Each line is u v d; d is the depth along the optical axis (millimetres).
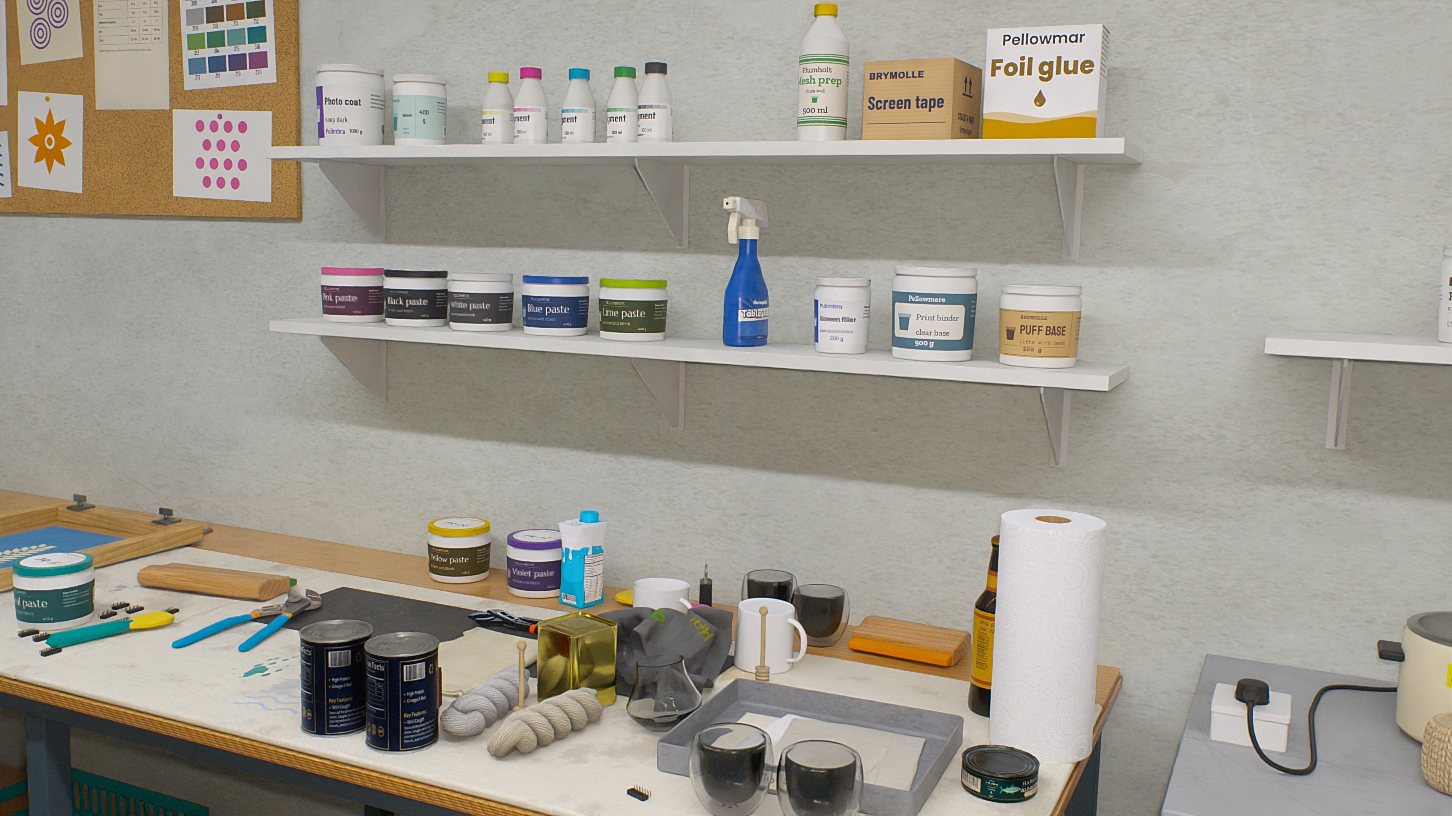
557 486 2213
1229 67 1687
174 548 2358
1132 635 1817
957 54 1839
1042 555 1446
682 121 2038
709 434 2075
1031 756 1416
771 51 1961
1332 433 1674
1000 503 1880
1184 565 1777
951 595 1927
